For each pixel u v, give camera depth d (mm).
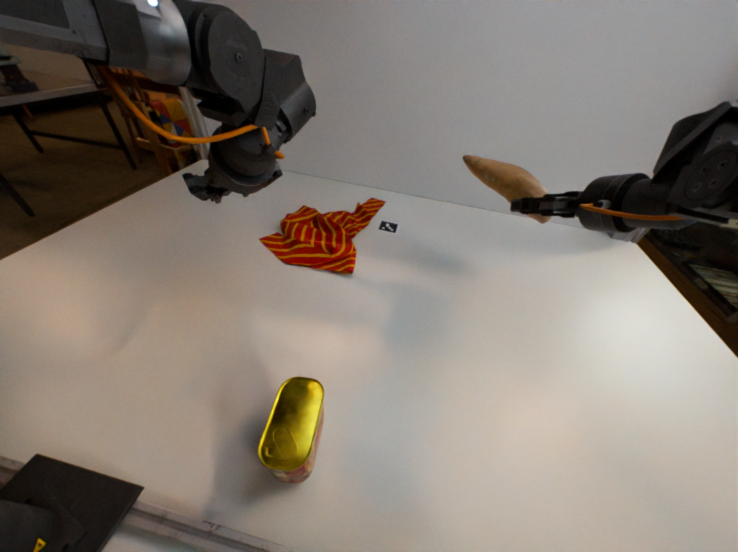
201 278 573
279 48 761
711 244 1755
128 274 560
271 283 583
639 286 709
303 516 318
